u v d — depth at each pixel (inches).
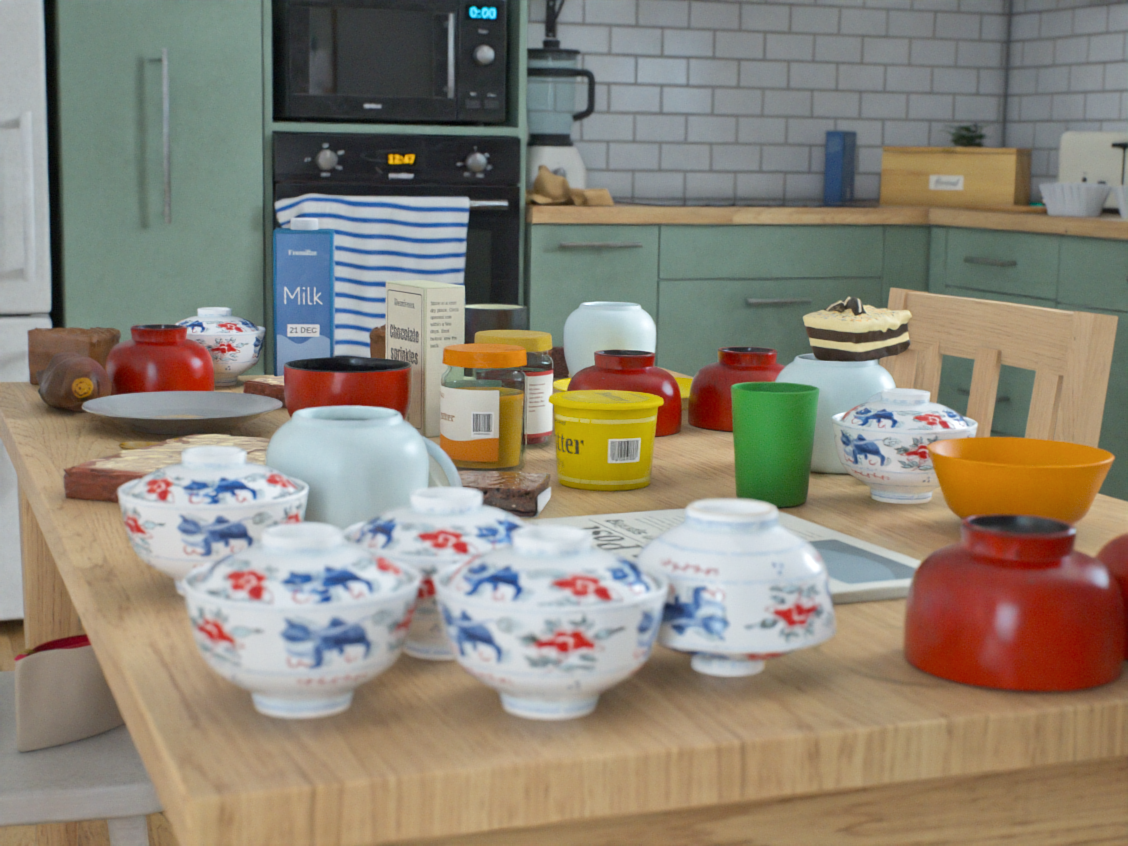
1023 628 38.73
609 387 72.62
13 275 148.59
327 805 32.62
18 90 146.70
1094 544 54.07
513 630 34.96
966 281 173.72
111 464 58.69
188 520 44.12
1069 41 196.14
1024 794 40.43
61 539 52.71
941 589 39.80
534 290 166.14
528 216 165.45
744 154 197.20
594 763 34.34
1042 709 37.81
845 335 64.86
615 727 36.07
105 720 71.87
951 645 39.46
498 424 63.77
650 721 36.49
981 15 204.89
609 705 37.50
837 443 60.18
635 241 168.88
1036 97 201.99
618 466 61.01
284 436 49.08
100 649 43.91
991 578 39.23
